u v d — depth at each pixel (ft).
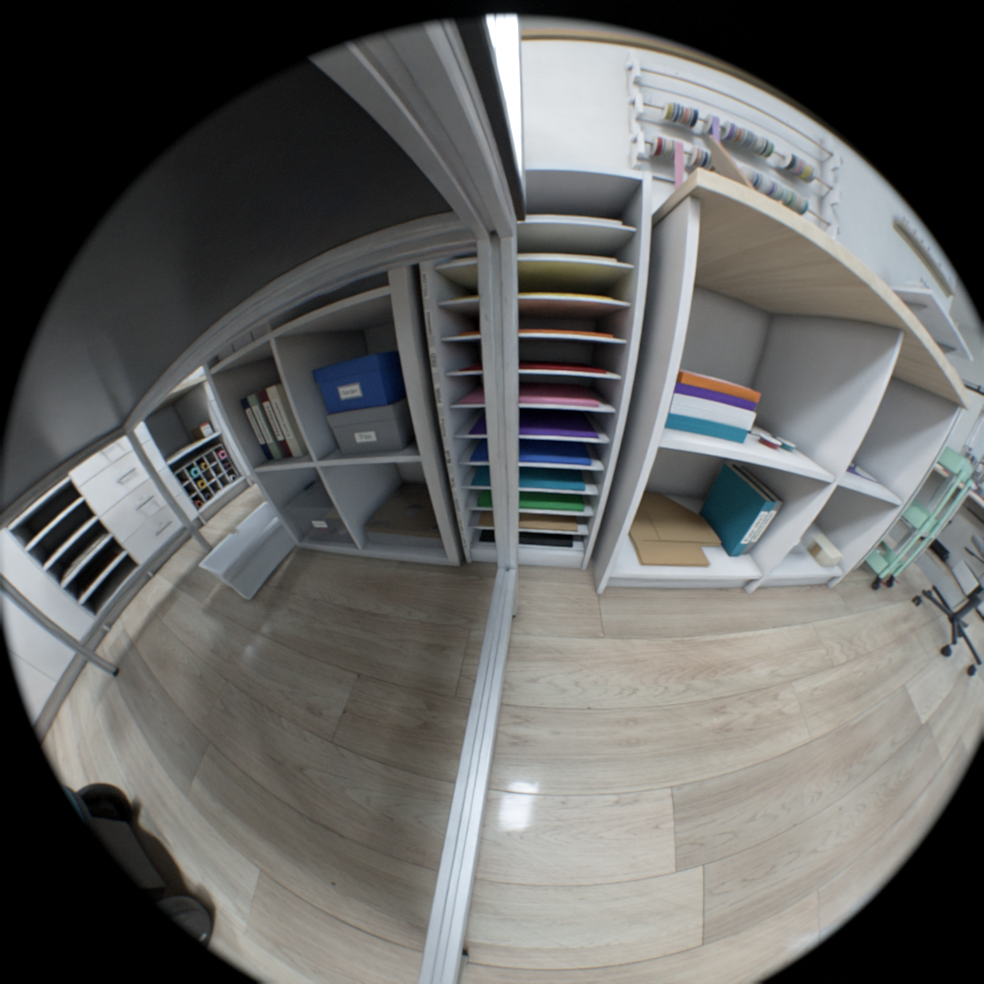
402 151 0.172
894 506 1.027
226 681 1.342
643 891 0.510
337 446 2.078
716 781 0.937
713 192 0.326
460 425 1.927
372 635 1.939
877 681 0.873
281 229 0.281
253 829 0.555
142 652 1.156
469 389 2.066
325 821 0.789
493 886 0.632
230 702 1.215
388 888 0.546
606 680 1.646
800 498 1.469
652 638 1.876
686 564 2.086
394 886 0.564
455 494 2.028
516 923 0.442
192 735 0.853
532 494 2.334
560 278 1.278
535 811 0.998
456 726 1.422
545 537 2.556
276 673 1.535
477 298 1.139
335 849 0.663
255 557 2.223
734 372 1.892
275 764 0.980
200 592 2.058
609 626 2.001
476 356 2.162
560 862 0.739
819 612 1.728
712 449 1.227
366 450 1.861
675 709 1.400
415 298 1.101
